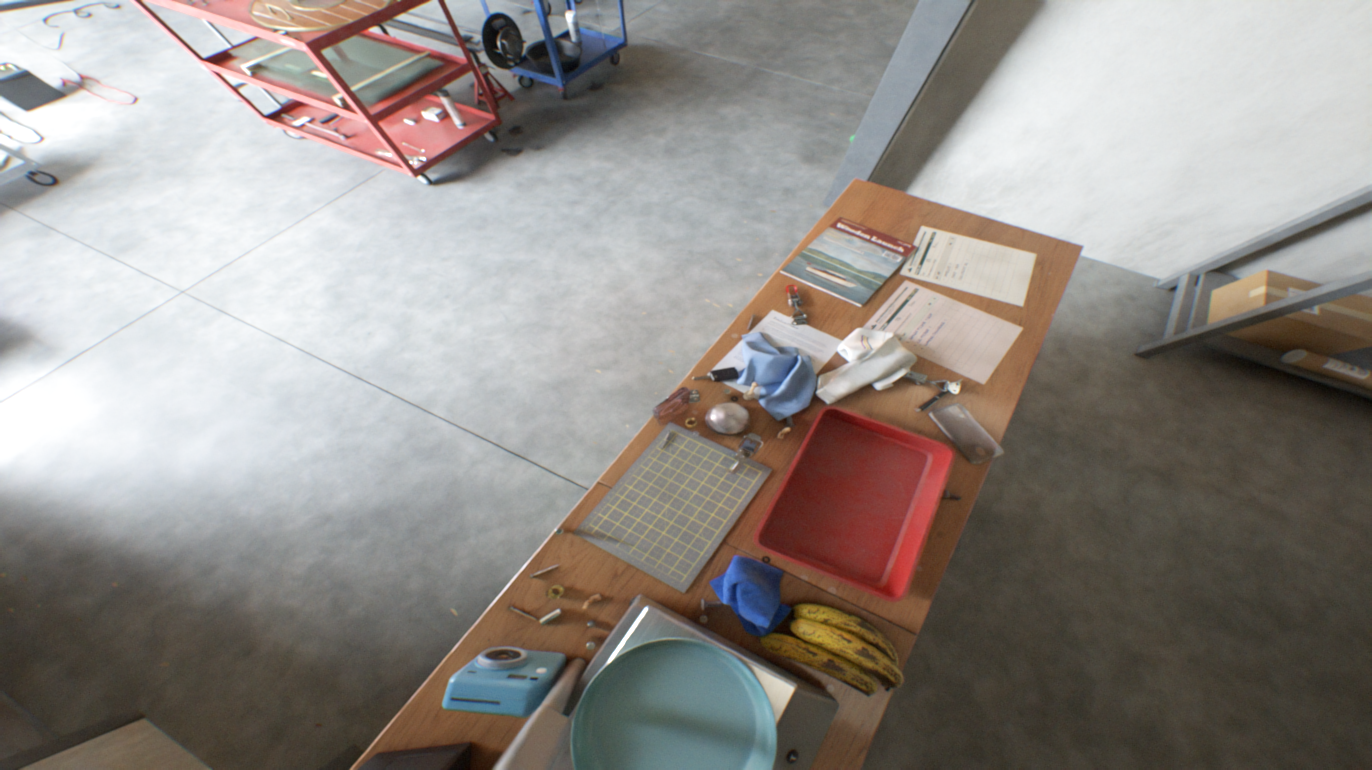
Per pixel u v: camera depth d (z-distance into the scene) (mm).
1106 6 1416
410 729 613
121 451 1718
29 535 1570
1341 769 1311
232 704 1350
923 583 709
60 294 2068
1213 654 1445
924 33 1508
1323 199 1629
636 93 2892
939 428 835
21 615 1453
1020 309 970
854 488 777
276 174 2478
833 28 3321
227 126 2674
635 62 3066
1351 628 1486
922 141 2081
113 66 2960
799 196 2449
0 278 2108
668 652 571
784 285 993
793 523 747
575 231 2301
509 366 1918
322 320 2018
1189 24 1374
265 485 1663
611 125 2728
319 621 1456
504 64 2440
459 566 1540
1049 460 1749
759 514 756
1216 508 1669
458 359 1931
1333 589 1542
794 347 909
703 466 792
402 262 2187
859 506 762
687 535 736
